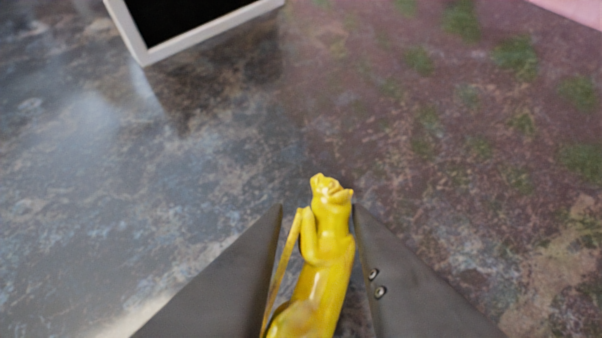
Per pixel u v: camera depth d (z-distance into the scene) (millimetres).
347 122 273
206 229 226
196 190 245
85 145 280
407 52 319
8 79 341
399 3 370
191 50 347
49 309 203
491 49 313
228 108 293
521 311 183
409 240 211
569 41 311
